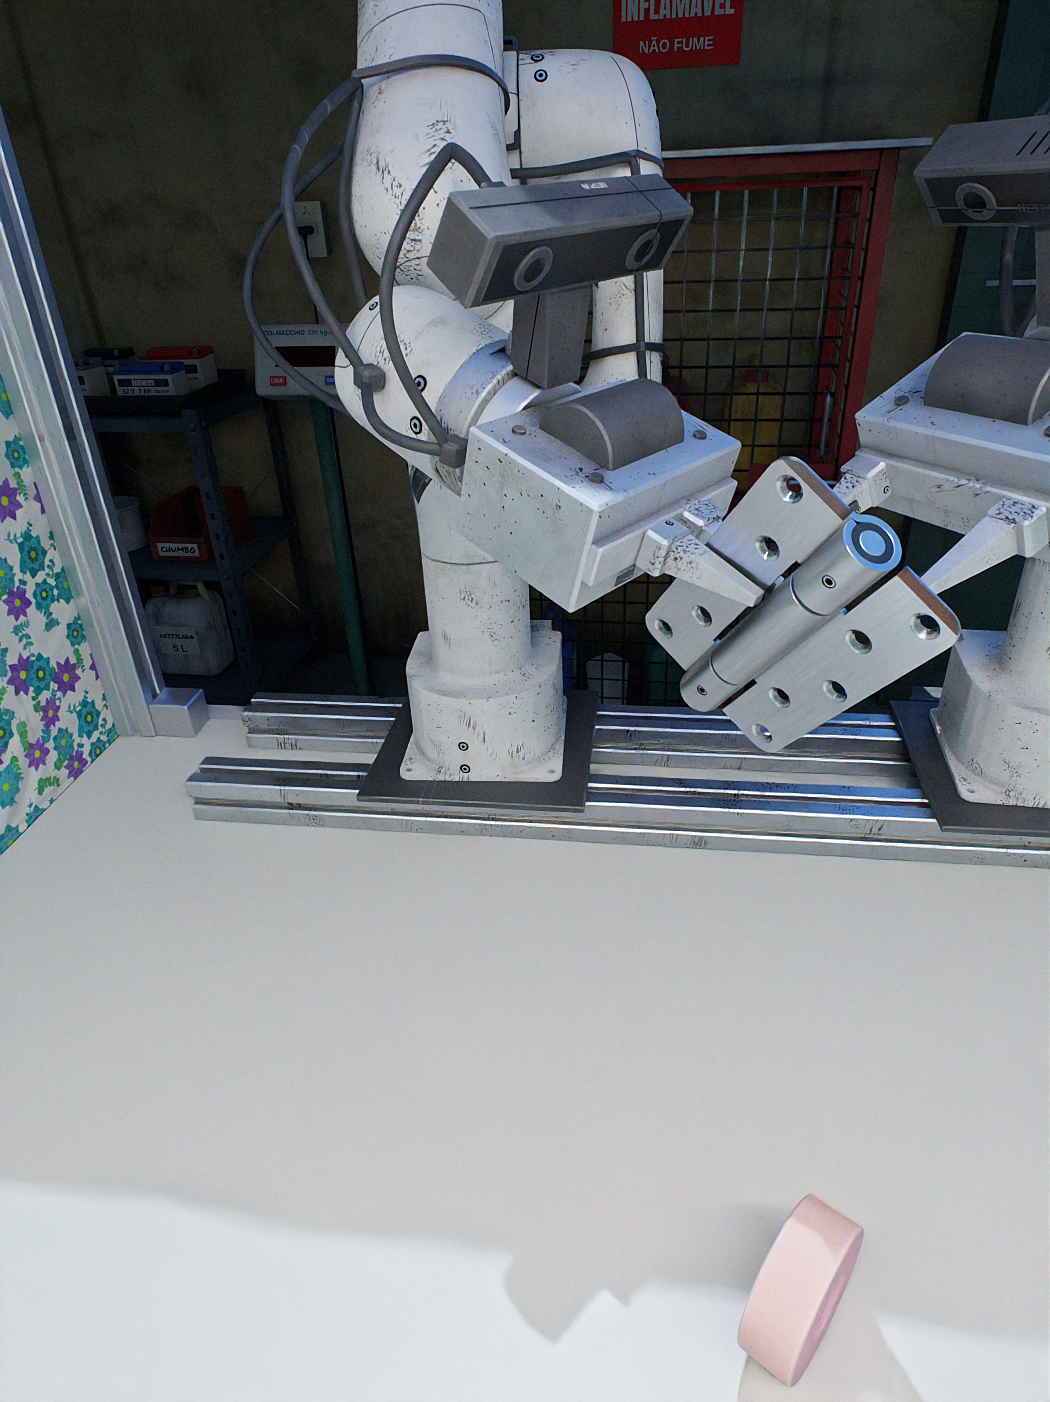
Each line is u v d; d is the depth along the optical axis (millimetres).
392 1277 421
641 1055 523
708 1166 462
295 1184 462
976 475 363
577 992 566
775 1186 452
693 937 603
